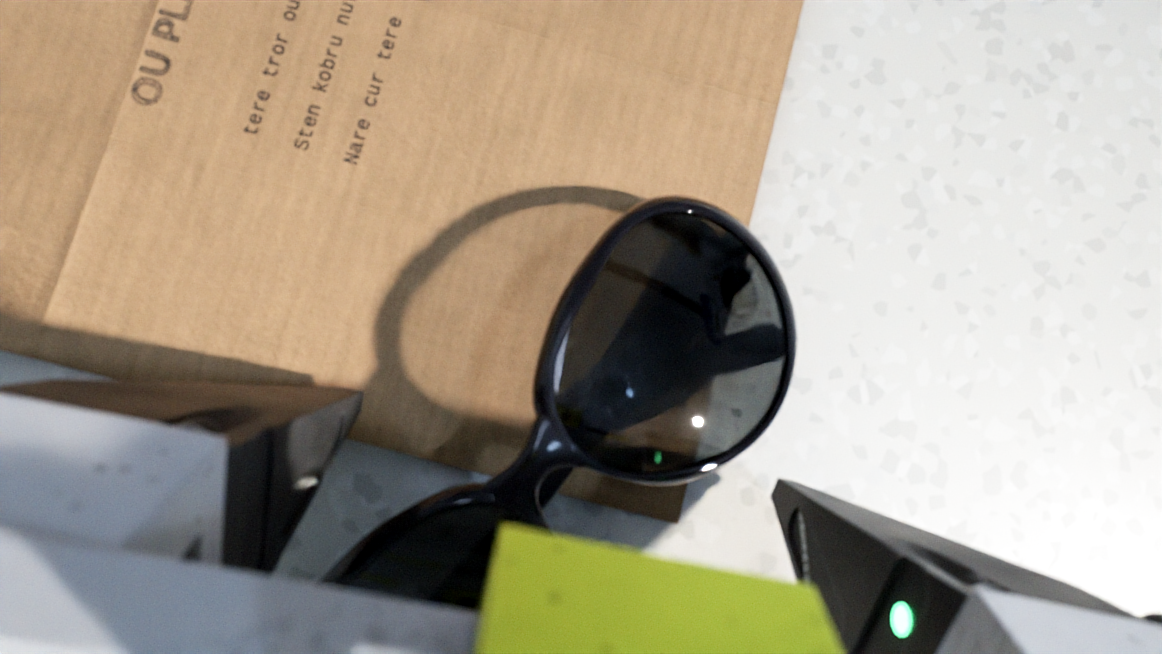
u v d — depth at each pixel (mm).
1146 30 183
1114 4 183
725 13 170
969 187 174
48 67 156
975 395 169
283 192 157
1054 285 174
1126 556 168
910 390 168
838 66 175
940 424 168
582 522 159
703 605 54
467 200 160
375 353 155
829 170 172
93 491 65
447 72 163
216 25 160
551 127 163
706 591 56
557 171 162
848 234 171
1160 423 172
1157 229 177
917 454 166
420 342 156
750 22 170
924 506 165
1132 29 183
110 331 151
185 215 155
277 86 159
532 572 53
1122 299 175
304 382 153
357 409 142
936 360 169
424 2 164
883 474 165
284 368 153
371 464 156
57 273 151
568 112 164
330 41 161
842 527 119
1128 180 178
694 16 169
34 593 53
